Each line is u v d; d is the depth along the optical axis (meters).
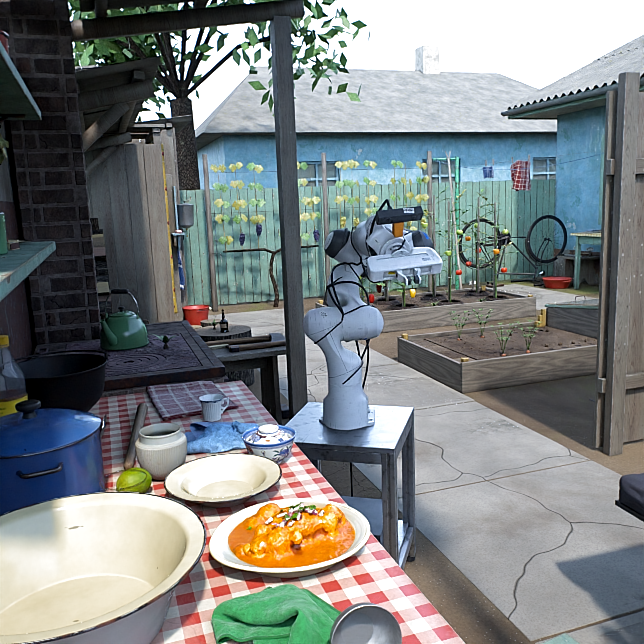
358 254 2.228
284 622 0.827
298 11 3.321
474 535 2.518
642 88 7.366
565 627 1.964
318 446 1.978
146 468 1.294
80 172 2.813
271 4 3.272
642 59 8.286
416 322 6.509
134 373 2.314
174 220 6.618
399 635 0.760
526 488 2.902
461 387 4.336
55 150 2.772
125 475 1.222
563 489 2.878
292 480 1.295
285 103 3.356
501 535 2.510
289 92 3.354
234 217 7.926
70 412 1.220
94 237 4.892
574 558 2.333
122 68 3.149
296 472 1.332
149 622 0.791
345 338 2.065
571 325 5.289
